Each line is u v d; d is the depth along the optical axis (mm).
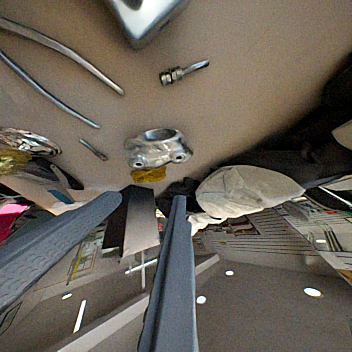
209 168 327
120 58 90
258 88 135
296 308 1419
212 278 2522
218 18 81
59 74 91
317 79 139
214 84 121
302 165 194
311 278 1876
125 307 1912
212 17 80
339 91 143
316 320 1235
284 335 1161
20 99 101
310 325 1200
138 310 1916
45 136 138
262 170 228
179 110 141
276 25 90
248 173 247
